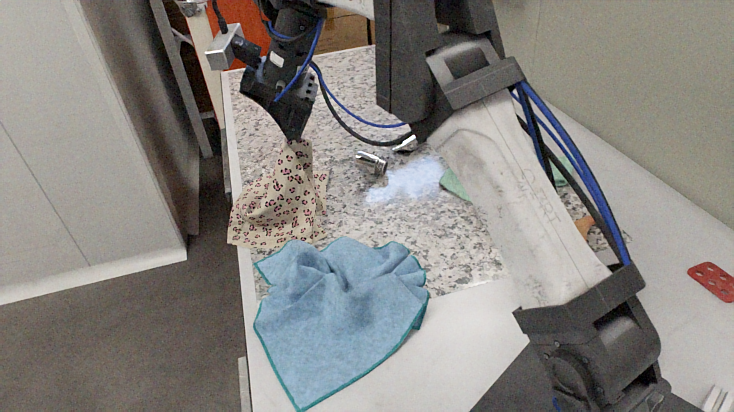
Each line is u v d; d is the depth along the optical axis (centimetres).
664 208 72.3
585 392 34.9
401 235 72.1
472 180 38.9
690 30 66.5
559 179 77.9
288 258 69.2
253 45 62.2
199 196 219.7
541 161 44.1
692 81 68.1
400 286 58.6
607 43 82.4
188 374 143.7
